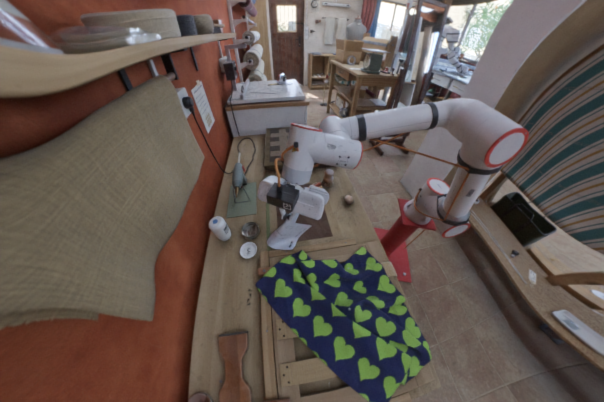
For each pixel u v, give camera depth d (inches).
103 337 7.93
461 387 25.71
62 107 7.14
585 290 29.47
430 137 51.65
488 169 14.40
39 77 2.89
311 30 133.64
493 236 38.41
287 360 14.53
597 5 19.69
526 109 32.40
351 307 16.52
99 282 5.02
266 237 24.80
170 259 16.98
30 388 5.63
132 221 7.35
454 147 43.67
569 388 25.69
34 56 2.88
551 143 26.39
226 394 12.33
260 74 74.87
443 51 82.54
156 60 16.09
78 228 4.64
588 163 22.72
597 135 21.93
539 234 34.85
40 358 5.75
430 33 50.72
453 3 109.66
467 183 17.43
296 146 14.62
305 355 15.43
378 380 13.06
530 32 22.04
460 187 17.40
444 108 16.45
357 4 121.42
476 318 34.62
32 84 2.80
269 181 17.90
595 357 21.60
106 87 10.10
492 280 40.72
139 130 8.14
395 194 64.74
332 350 15.06
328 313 16.99
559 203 26.07
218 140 36.62
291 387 12.97
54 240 3.79
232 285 20.09
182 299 17.68
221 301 18.77
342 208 28.64
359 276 19.95
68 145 4.57
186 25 12.52
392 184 68.63
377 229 53.44
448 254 47.39
